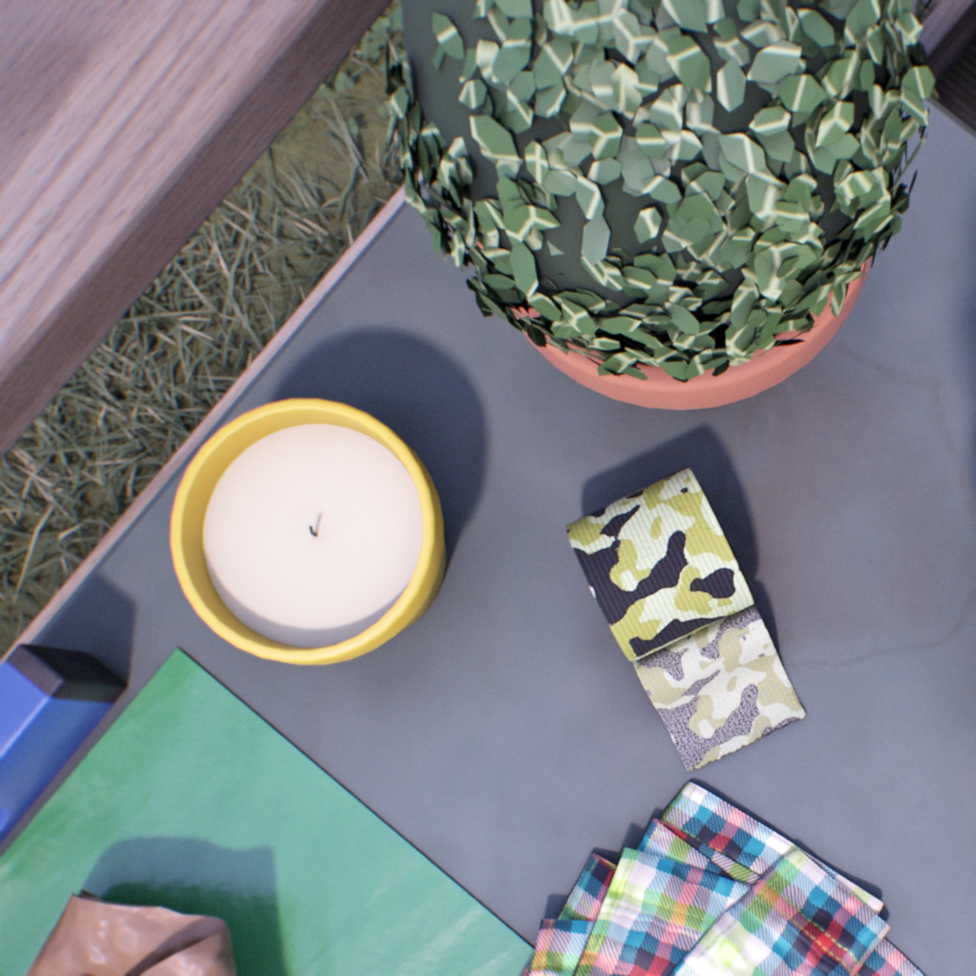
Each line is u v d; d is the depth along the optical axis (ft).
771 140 1.165
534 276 1.211
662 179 1.141
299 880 1.854
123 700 1.880
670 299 1.223
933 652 1.864
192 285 5.907
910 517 1.877
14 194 1.388
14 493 5.917
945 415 1.885
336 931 1.848
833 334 1.586
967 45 4.381
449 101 1.187
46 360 1.421
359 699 1.874
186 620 1.886
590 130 1.140
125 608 1.889
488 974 1.841
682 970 1.791
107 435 5.869
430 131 1.222
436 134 1.219
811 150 1.184
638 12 1.121
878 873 1.845
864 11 1.181
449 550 1.886
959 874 1.843
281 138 6.119
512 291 1.292
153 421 5.961
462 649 1.876
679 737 1.859
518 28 1.129
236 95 1.396
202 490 1.673
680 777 1.858
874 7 1.185
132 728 1.872
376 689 1.874
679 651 1.796
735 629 1.795
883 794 1.852
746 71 1.149
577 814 1.858
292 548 1.691
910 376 1.890
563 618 1.876
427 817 1.861
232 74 1.392
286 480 1.696
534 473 1.891
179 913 1.854
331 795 1.861
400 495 1.690
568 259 1.207
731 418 1.891
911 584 1.870
